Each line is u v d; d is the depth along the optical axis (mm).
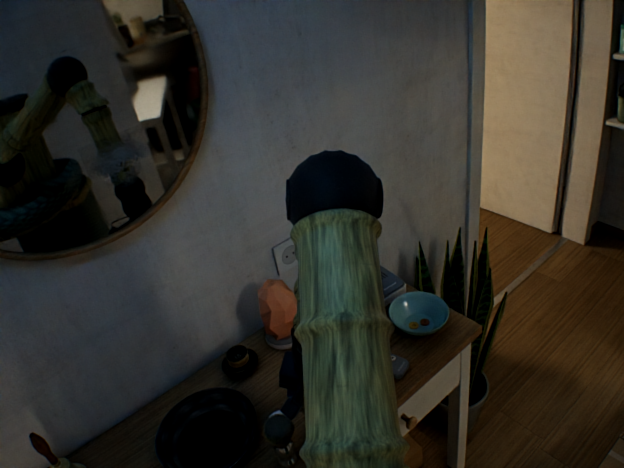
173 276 1031
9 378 874
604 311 2136
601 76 2063
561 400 1814
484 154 2742
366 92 1197
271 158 1084
